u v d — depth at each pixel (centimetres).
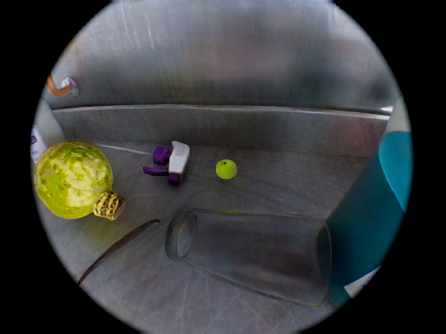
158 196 27.0
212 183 28.5
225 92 30.3
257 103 30.7
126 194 27.6
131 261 19.5
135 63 29.0
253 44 24.4
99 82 32.6
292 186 27.1
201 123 32.8
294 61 24.9
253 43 24.3
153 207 25.5
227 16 22.3
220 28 23.6
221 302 16.1
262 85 28.4
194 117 32.1
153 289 17.1
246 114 29.9
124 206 25.3
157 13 23.1
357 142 29.5
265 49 24.6
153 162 33.4
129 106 33.4
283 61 25.2
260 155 33.3
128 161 34.1
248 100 30.6
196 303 16.1
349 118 26.8
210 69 28.0
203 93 31.1
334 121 27.8
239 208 24.7
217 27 23.5
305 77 26.2
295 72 26.0
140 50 27.3
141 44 26.6
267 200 25.4
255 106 29.8
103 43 27.0
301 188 26.7
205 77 29.1
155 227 23.0
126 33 25.5
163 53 27.3
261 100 30.2
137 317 14.7
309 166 30.3
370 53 21.3
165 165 32.6
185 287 17.3
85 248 20.5
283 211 23.9
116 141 40.2
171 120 33.5
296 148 32.9
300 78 26.4
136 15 23.5
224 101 31.5
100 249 20.5
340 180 27.3
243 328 14.1
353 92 26.0
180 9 22.4
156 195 27.2
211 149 35.6
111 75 31.2
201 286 17.4
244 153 34.0
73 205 18.8
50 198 17.4
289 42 23.3
